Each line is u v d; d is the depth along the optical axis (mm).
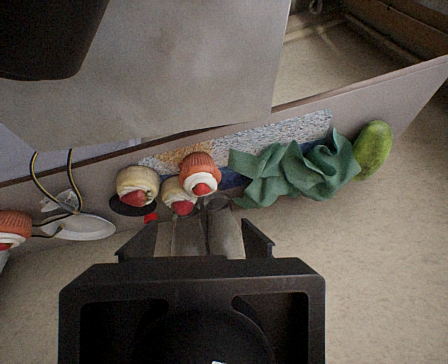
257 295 93
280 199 544
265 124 338
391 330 367
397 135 415
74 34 73
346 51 821
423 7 600
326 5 983
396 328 367
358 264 427
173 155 364
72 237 542
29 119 231
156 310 82
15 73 72
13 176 709
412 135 560
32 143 257
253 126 338
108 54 189
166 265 89
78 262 576
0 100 211
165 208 518
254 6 176
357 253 438
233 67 216
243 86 235
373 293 397
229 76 223
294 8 993
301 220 502
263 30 192
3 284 592
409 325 366
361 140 370
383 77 310
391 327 369
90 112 233
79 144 268
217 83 228
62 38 71
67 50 76
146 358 63
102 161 352
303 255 459
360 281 411
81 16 69
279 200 543
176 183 396
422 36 616
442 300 375
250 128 341
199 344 61
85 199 436
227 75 222
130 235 586
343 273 425
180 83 221
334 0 966
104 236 564
